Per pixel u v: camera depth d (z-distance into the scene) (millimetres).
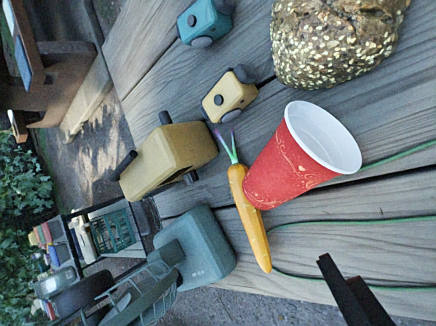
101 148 2653
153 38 382
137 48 418
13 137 4779
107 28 2069
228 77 247
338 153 216
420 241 197
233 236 344
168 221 457
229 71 251
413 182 192
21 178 3984
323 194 244
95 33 2079
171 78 371
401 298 214
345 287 83
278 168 198
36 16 3021
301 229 268
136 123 469
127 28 427
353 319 72
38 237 1660
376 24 167
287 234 282
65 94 2520
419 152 186
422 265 199
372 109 202
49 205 4473
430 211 188
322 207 247
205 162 323
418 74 178
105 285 265
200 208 347
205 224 335
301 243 272
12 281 4352
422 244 196
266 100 267
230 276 365
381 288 220
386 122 197
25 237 4521
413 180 192
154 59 392
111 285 273
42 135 4369
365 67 185
